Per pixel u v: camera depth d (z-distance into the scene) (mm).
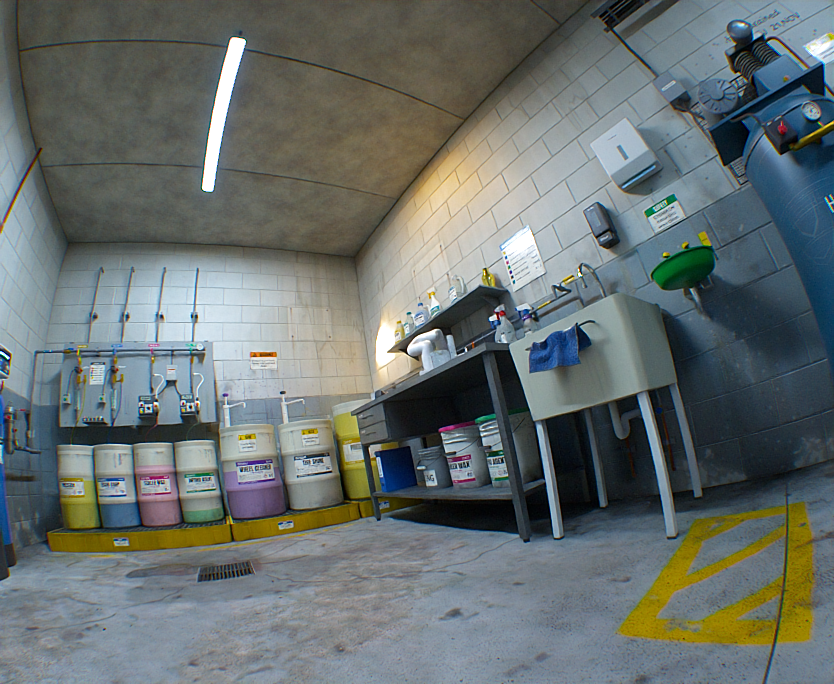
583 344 1152
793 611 274
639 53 1205
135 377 2307
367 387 3852
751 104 592
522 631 647
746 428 1052
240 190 2671
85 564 1143
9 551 750
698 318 1247
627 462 1546
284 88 1824
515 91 2010
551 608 722
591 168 1634
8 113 654
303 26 1392
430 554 1450
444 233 2767
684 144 1167
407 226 3243
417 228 3098
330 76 1834
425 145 2701
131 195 2168
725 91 657
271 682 503
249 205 2898
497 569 1104
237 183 2577
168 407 2421
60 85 888
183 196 2468
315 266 3945
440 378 1907
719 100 688
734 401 1107
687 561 682
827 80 427
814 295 604
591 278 1717
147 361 2406
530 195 2018
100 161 1672
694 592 529
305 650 664
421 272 3055
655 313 1228
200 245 3188
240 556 1675
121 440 2257
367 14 1413
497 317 1847
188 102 1623
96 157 1615
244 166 2419
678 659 350
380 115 2290
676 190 1257
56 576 841
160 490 2005
